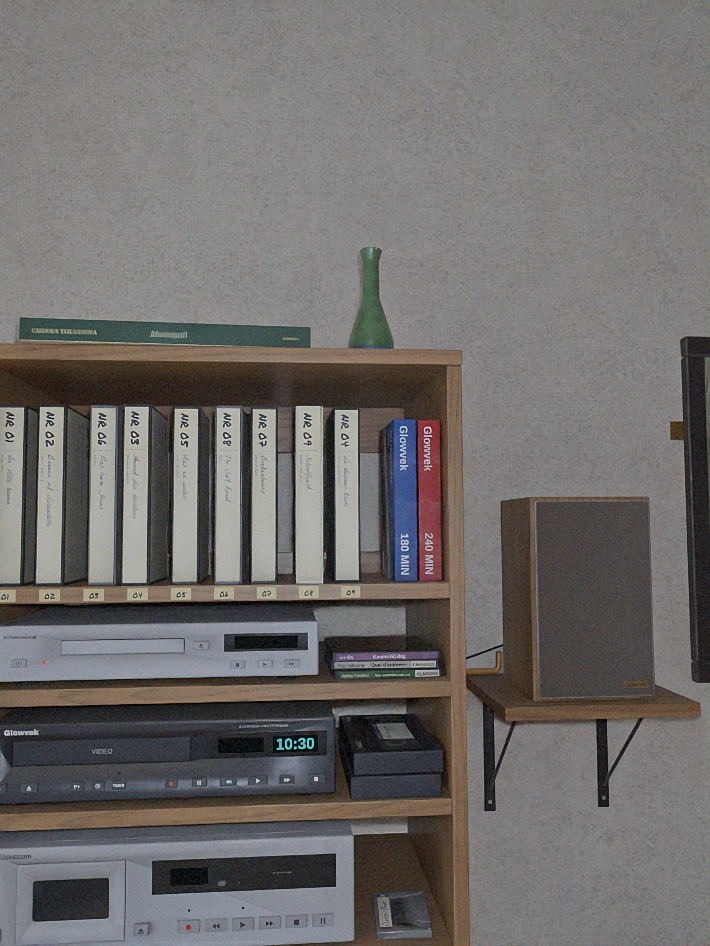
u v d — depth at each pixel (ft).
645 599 3.638
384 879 3.485
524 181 4.522
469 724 4.287
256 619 3.075
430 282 4.435
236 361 2.980
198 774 2.897
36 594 2.875
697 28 4.679
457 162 4.496
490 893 4.236
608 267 4.531
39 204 4.277
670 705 3.552
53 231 4.273
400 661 3.044
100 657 2.895
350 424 3.072
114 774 2.872
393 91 4.491
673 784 4.361
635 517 3.661
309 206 4.404
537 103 4.561
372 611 4.283
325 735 2.944
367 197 4.436
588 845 4.298
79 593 2.888
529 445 4.420
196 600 2.923
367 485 4.327
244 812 2.886
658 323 4.534
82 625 2.902
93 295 4.269
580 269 4.516
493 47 4.561
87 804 2.912
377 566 3.678
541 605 3.595
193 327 2.967
